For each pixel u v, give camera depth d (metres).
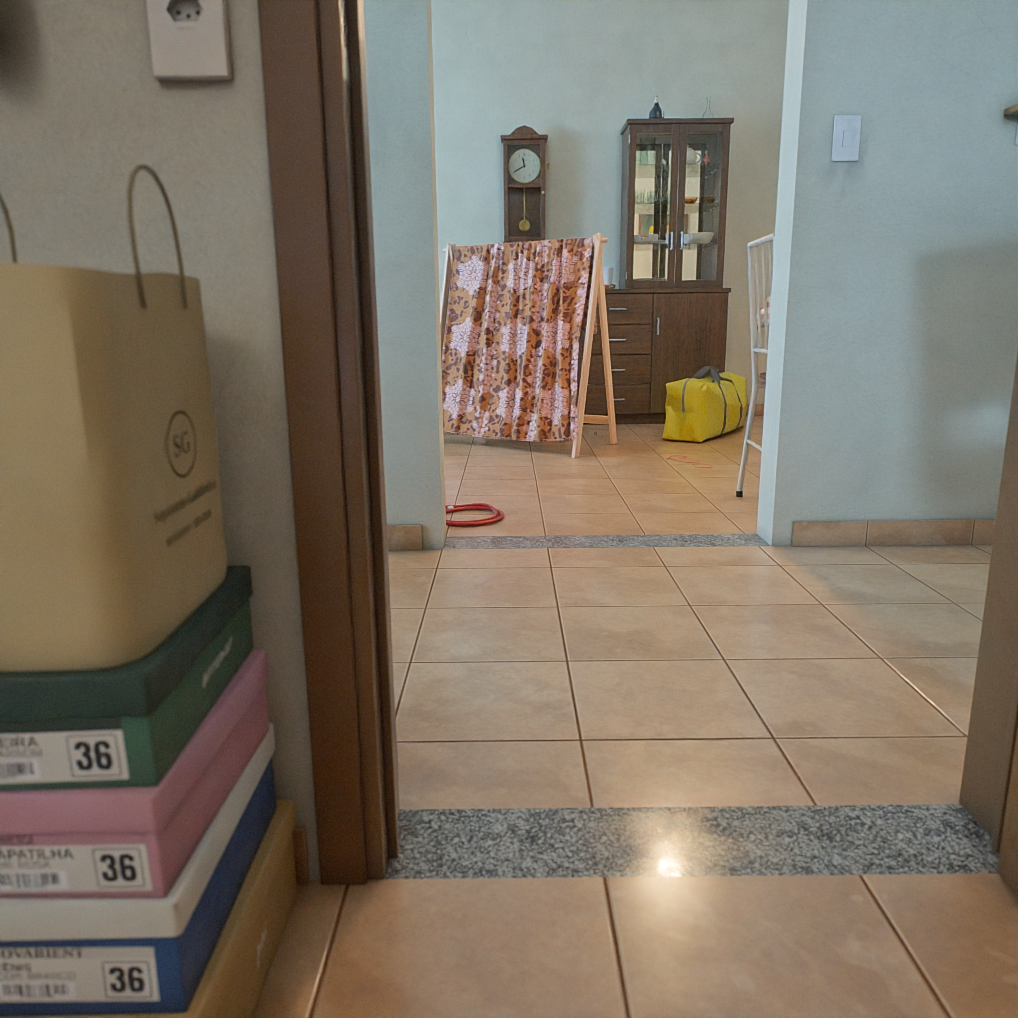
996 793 1.084
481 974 0.878
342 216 0.846
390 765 1.035
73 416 0.580
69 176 0.838
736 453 4.154
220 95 0.821
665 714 1.446
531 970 0.883
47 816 0.633
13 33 0.808
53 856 0.645
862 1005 0.834
